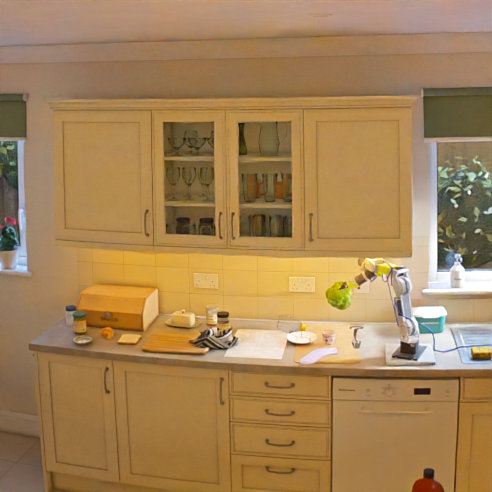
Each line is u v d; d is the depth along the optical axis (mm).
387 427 2791
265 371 2876
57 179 3429
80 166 3419
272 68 3590
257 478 2891
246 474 2902
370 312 3401
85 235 3382
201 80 3655
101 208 3384
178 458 2964
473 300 3310
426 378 2790
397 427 2783
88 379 3070
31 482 3169
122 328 3336
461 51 3412
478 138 3354
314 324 3404
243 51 3613
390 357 2875
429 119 3410
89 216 3393
